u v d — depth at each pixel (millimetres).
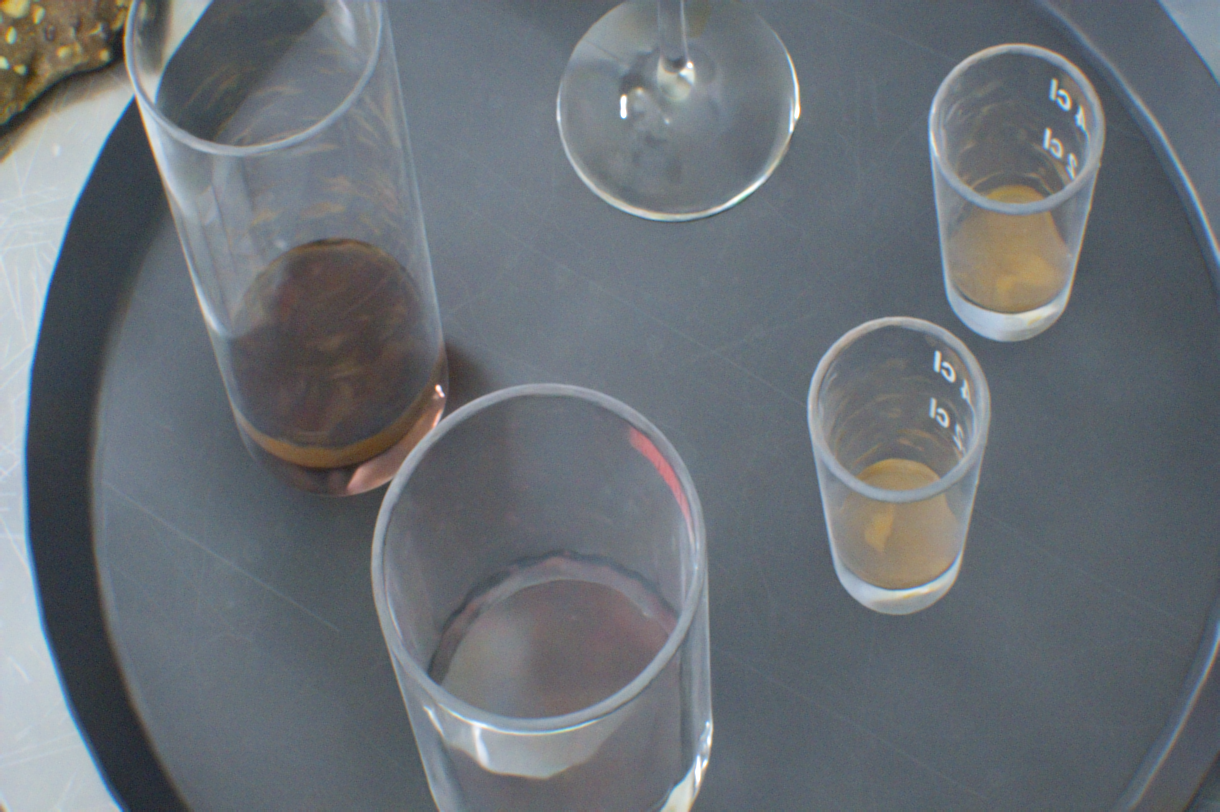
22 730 887
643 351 920
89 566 901
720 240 934
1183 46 933
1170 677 864
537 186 947
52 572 888
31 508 893
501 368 921
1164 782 845
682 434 907
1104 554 881
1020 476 893
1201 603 872
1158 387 903
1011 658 869
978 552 884
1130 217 928
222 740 876
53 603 882
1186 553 879
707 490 899
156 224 951
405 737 872
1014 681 866
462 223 943
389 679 880
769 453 902
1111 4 949
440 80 966
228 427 919
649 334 922
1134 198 930
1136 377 904
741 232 935
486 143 955
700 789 859
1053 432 899
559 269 934
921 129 946
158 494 911
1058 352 910
